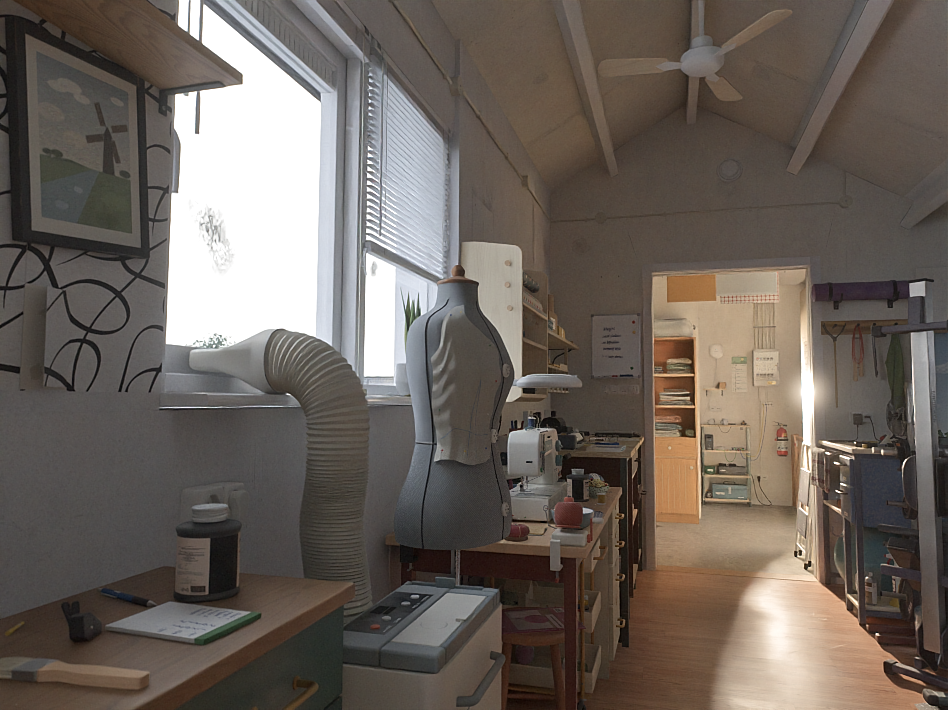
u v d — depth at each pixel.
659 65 2.998
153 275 1.182
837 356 4.386
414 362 1.624
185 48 1.058
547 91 3.649
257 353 1.340
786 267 4.511
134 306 1.139
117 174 1.087
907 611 3.262
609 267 4.830
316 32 1.902
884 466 3.517
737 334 7.763
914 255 4.305
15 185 0.918
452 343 1.590
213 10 2.071
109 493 1.058
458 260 2.813
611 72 3.056
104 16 0.970
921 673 2.763
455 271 1.757
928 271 4.277
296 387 1.327
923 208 3.947
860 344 4.315
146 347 1.163
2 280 0.914
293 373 1.321
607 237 4.849
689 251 4.686
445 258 2.721
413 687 1.064
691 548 5.293
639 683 2.759
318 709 0.962
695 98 4.347
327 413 1.295
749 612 3.696
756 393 7.664
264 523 1.456
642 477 4.667
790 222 4.520
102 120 1.059
